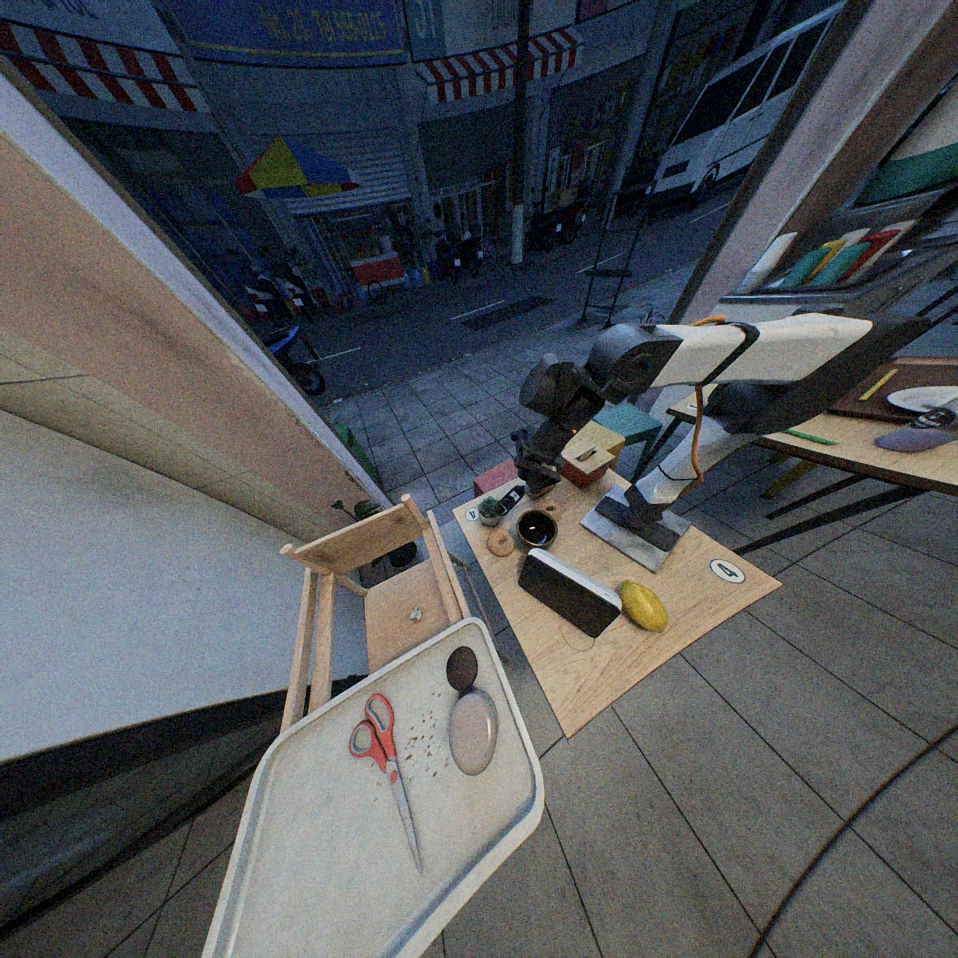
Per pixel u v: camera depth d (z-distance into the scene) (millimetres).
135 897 906
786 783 824
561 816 813
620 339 264
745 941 712
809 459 767
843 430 760
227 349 589
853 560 1167
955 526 1225
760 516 1332
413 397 2923
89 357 537
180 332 551
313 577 639
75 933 902
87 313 507
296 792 409
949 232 1181
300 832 387
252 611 699
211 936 349
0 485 474
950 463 660
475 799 371
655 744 875
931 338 2040
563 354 3060
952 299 2291
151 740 471
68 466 544
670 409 948
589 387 287
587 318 3740
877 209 1196
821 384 288
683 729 889
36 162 429
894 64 1030
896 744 865
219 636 605
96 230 465
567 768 863
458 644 490
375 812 381
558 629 518
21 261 465
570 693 453
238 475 783
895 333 254
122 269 490
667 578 555
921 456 679
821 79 1140
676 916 727
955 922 731
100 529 528
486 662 464
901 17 1015
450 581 594
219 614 624
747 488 1447
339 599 1092
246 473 788
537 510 623
